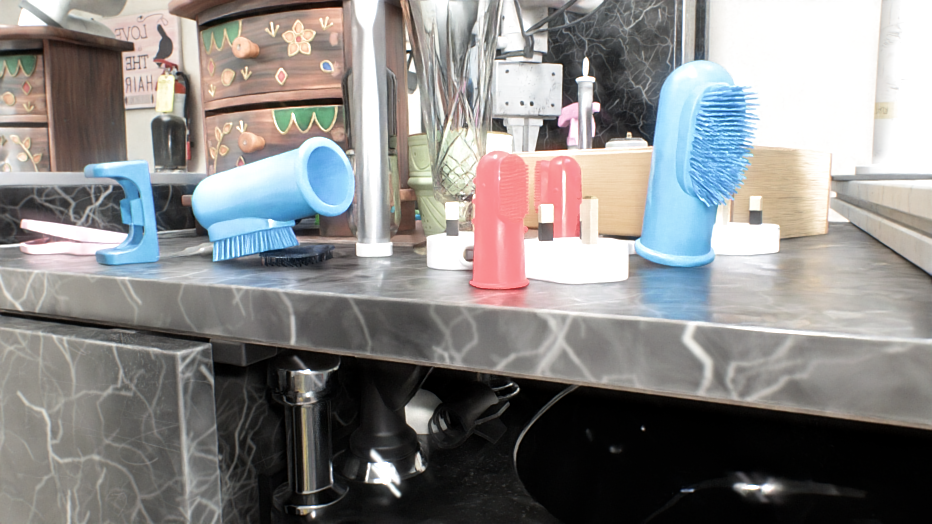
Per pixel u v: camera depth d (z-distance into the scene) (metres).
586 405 0.607
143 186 0.389
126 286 0.335
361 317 0.273
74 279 0.353
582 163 0.533
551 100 1.115
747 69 1.804
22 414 0.349
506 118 1.110
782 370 0.206
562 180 0.349
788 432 0.643
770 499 0.641
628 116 1.525
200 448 0.305
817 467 0.630
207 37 0.573
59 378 0.332
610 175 0.513
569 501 0.568
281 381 0.354
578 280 0.293
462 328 0.253
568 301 0.253
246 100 0.550
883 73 0.719
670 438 0.666
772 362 0.207
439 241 0.346
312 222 0.770
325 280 0.315
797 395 0.204
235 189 0.363
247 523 0.414
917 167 0.680
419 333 0.262
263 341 0.299
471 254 0.349
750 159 0.450
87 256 0.433
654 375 0.223
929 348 0.188
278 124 0.539
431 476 0.405
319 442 0.368
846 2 1.688
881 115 0.722
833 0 1.700
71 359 0.326
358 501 0.375
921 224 0.359
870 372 0.195
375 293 0.276
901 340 0.191
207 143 0.594
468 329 0.252
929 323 0.208
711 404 0.666
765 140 1.804
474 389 0.483
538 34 1.069
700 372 0.216
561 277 0.295
